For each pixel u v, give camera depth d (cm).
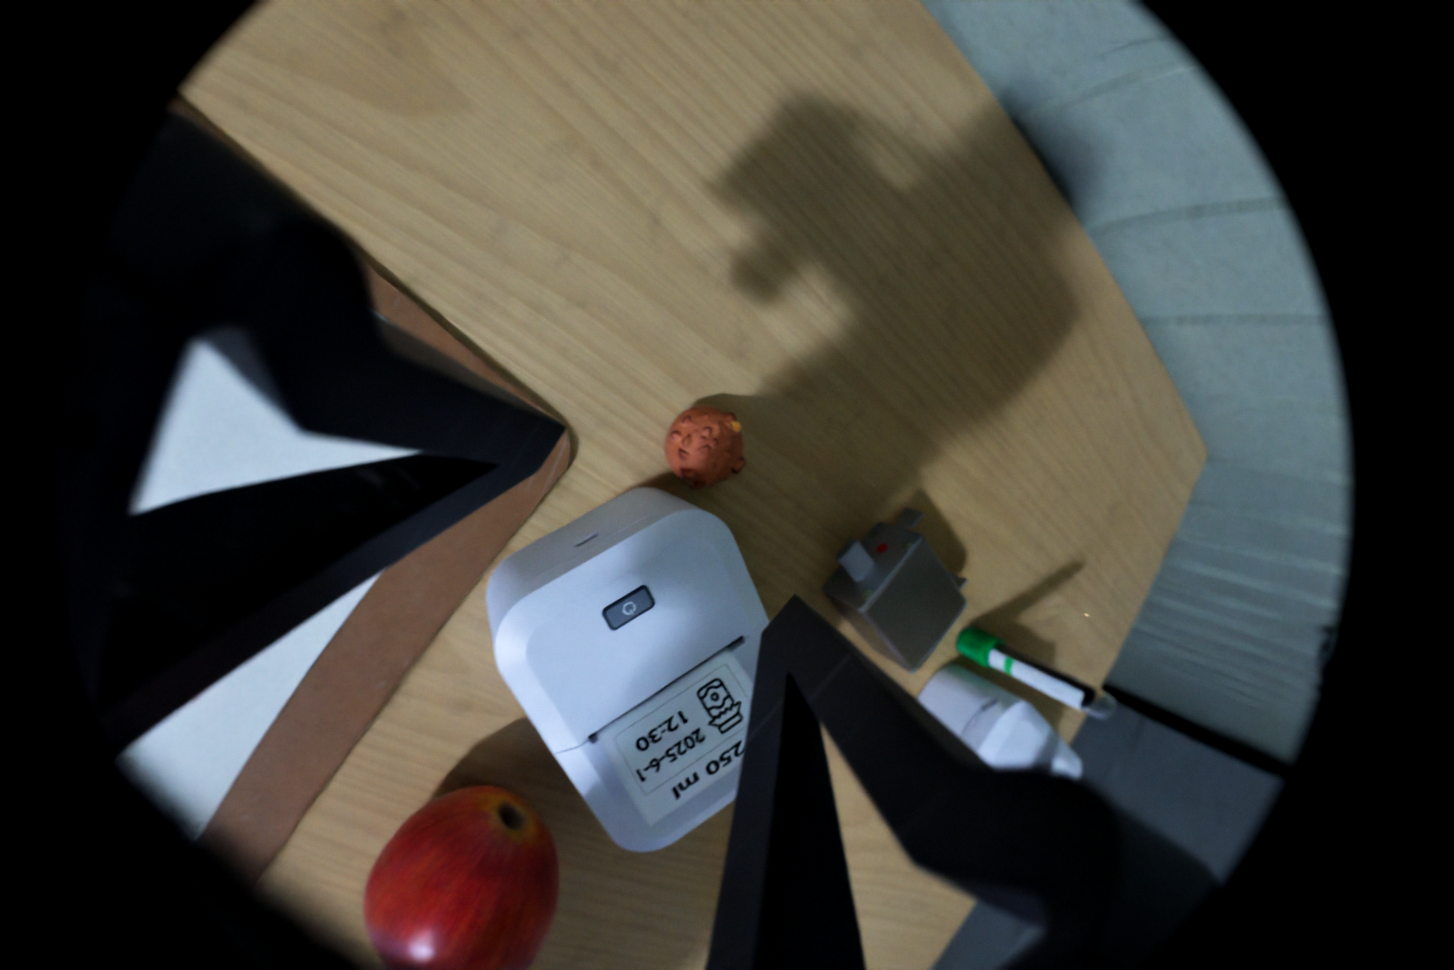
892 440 26.9
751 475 24.1
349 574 6.7
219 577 5.3
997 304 28.3
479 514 19.7
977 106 25.9
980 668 32.2
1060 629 35.0
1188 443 38.4
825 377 24.8
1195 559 58.5
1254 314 28.8
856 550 24.9
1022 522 31.6
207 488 16.1
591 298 20.4
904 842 5.0
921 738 5.7
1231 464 41.1
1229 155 21.5
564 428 10.2
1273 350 29.2
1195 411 38.8
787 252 23.1
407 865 16.3
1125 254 31.1
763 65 21.4
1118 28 20.0
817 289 24.0
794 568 25.8
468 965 15.3
